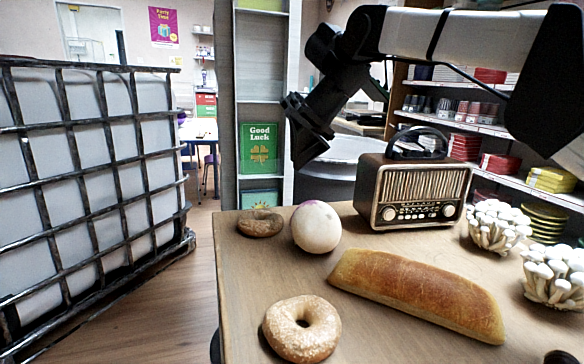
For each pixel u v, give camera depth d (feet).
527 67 0.930
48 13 14.145
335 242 1.559
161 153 5.382
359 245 1.725
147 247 5.647
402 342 1.097
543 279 1.245
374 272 1.263
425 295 1.169
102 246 4.794
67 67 3.794
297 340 0.980
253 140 3.127
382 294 1.245
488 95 7.557
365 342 1.088
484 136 7.732
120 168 4.820
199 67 16.885
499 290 1.407
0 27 13.804
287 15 2.730
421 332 1.145
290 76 3.046
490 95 7.505
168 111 5.368
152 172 5.415
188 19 15.936
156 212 5.671
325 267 1.507
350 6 14.146
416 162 1.798
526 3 6.600
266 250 1.626
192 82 17.039
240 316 1.174
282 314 1.083
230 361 0.989
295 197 4.453
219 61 2.799
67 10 23.061
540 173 5.536
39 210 3.884
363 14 1.326
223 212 2.041
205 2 15.907
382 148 5.172
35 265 3.952
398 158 1.815
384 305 1.273
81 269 4.535
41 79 3.738
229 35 2.749
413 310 1.203
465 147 7.170
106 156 4.569
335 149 4.909
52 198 3.991
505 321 1.222
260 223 1.736
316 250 1.532
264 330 1.053
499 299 1.347
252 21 2.768
